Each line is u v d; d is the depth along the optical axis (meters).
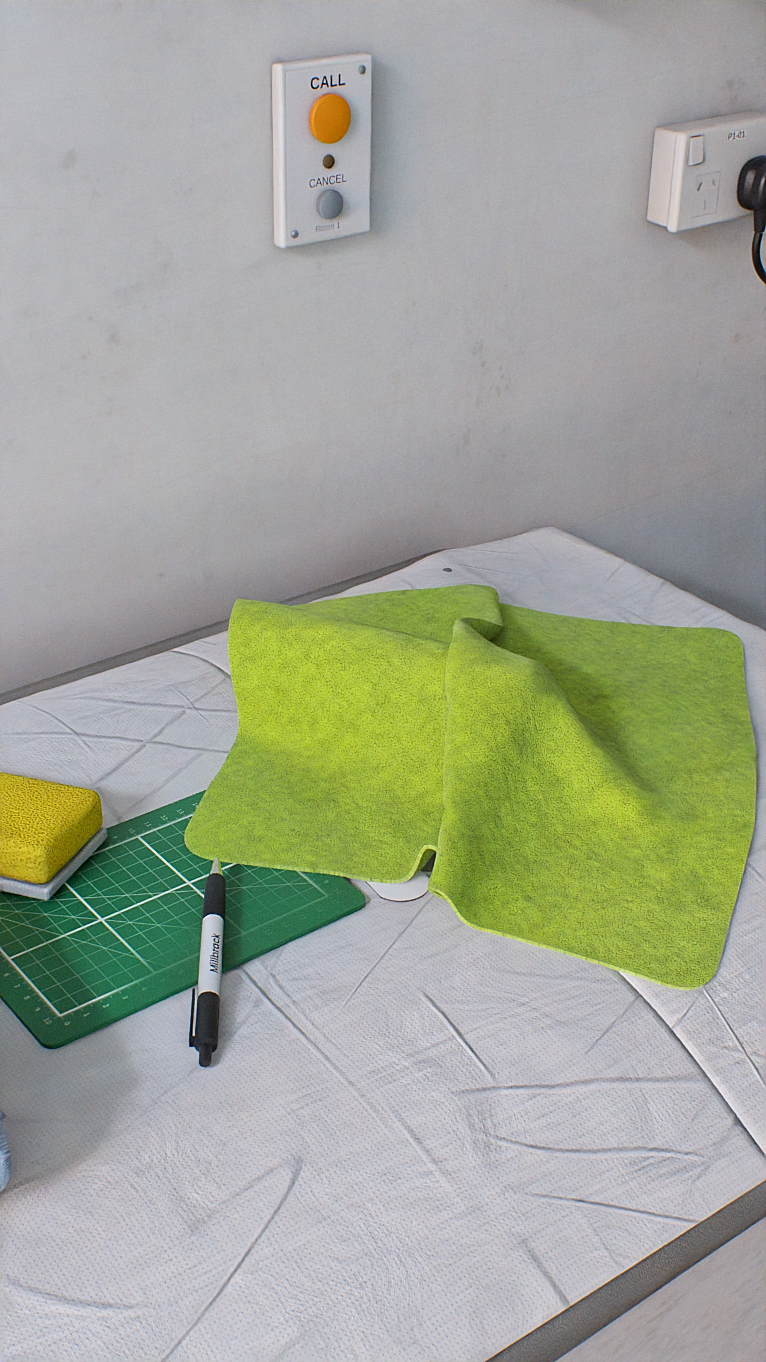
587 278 1.336
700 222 1.339
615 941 0.842
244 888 0.870
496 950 0.835
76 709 1.025
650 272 1.377
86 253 1.060
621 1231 0.736
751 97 1.366
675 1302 0.785
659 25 1.275
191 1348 0.656
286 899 0.863
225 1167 0.714
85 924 0.843
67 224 1.044
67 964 0.817
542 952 0.836
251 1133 0.730
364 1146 0.731
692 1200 0.754
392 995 0.806
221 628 1.175
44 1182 0.702
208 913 0.833
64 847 0.859
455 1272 0.703
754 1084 0.800
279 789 0.948
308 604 1.162
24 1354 0.640
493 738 0.920
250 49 1.072
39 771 0.964
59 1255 0.673
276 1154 0.721
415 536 1.336
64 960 0.819
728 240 1.419
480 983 0.814
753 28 1.336
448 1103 0.754
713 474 1.534
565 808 0.928
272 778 0.958
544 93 1.233
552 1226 0.728
